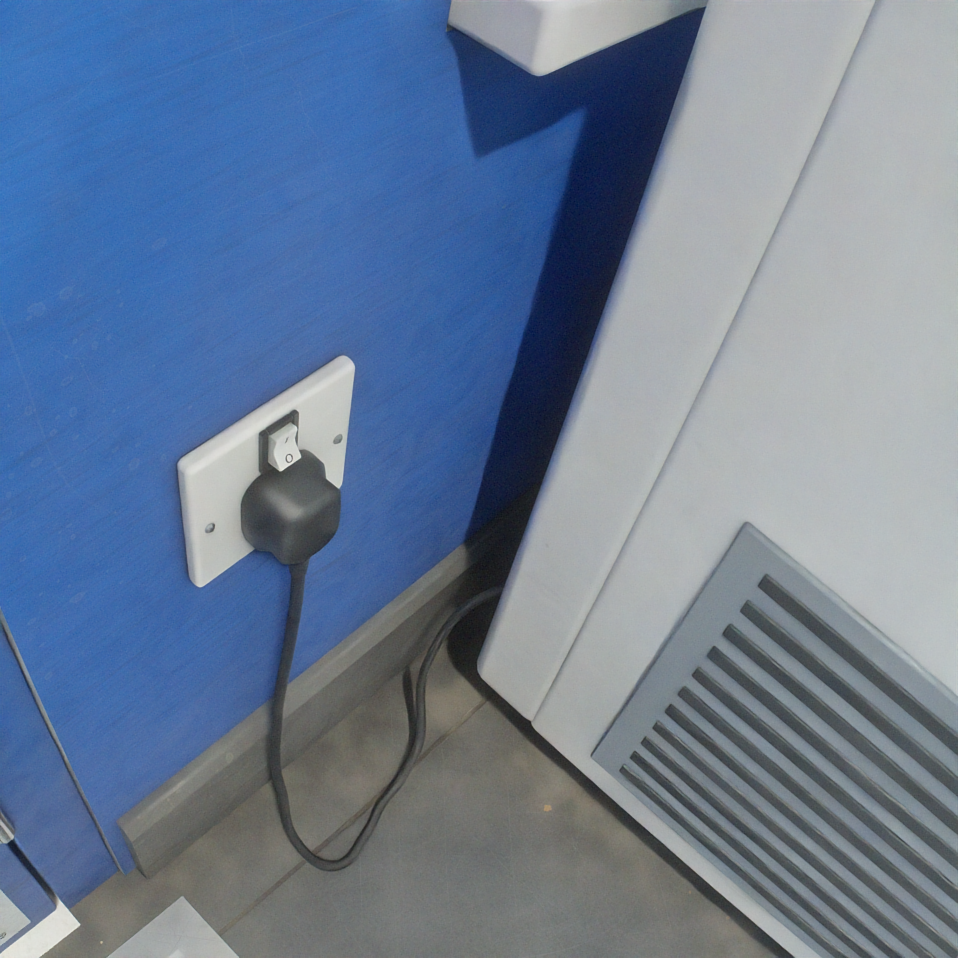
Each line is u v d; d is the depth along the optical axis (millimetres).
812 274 352
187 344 349
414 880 676
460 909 668
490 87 384
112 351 321
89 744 483
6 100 228
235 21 268
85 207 272
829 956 570
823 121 318
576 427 488
